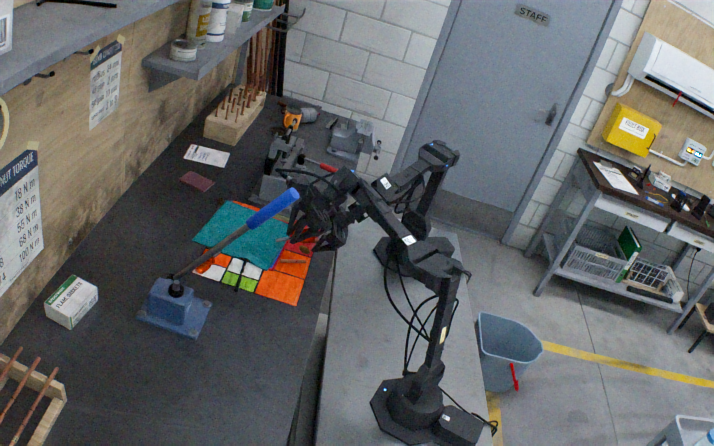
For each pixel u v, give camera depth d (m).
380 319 1.572
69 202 1.177
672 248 3.522
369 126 2.110
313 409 1.905
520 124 3.214
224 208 1.610
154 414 0.986
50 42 0.639
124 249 1.343
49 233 1.110
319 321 2.291
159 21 1.373
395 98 3.216
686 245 3.410
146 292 1.248
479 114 3.216
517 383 2.568
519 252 3.658
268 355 1.209
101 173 1.322
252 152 1.940
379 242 1.877
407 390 1.269
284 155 1.640
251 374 1.150
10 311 0.989
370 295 1.648
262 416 1.067
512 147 3.304
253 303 1.331
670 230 2.901
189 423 0.998
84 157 1.193
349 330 1.500
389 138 3.366
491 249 3.584
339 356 1.409
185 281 1.321
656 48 2.569
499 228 3.635
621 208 2.871
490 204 3.545
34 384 0.904
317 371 2.061
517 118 3.196
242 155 1.903
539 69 3.009
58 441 0.852
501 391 2.509
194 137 1.913
